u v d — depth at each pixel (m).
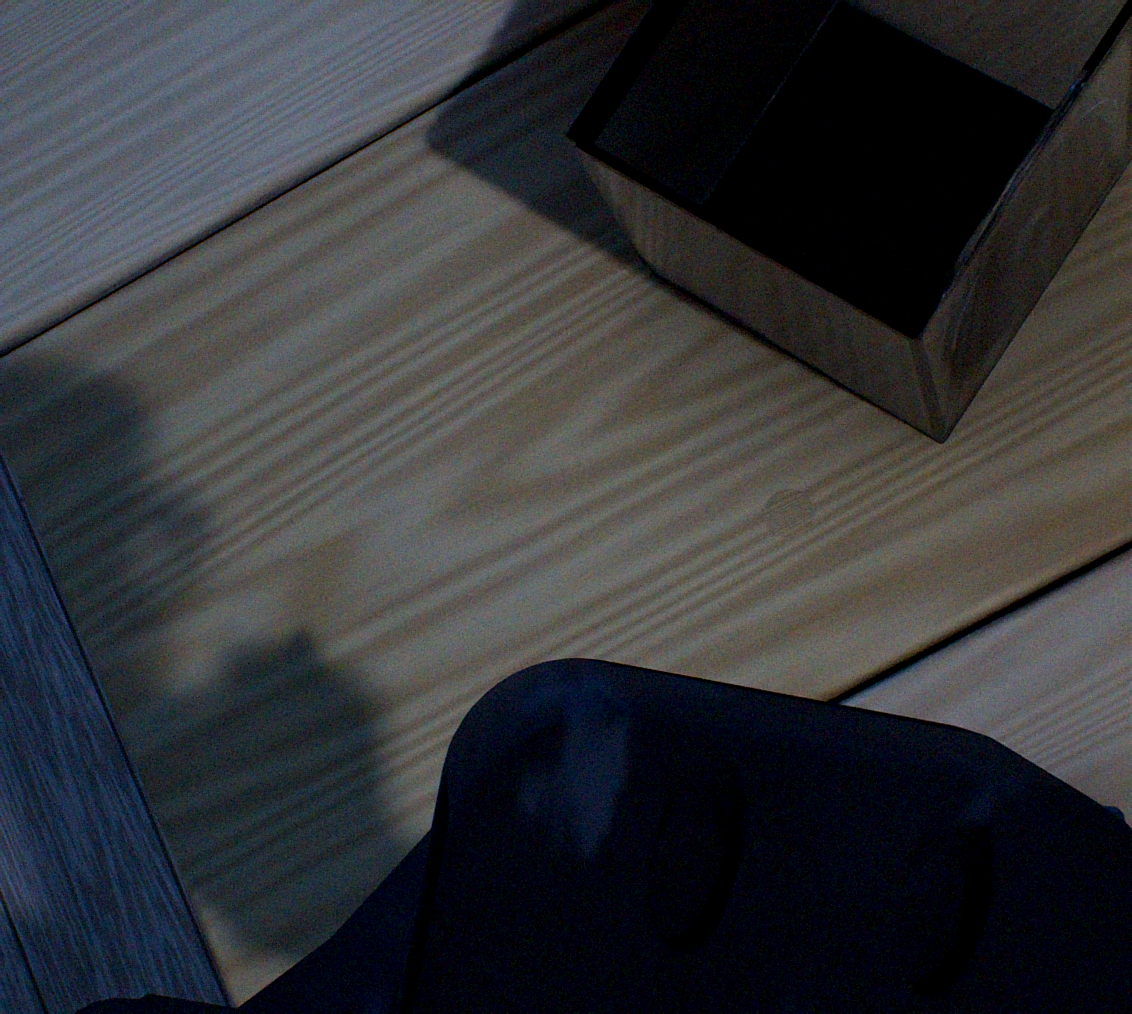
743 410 0.460
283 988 0.234
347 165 0.497
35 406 0.503
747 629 0.450
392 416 0.480
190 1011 0.205
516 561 0.466
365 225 0.492
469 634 0.465
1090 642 0.432
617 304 0.473
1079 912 0.133
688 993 0.131
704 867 0.133
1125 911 0.133
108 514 0.492
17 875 1.280
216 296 0.497
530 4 0.494
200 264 0.500
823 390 0.457
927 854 0.133
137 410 0.496
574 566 0.462
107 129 0.514
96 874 1.268
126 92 0.515
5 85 0.523
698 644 0.452
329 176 0.497
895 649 0.442
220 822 0.469
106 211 0.509
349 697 0.468
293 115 0.502
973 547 0.442
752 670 0.448
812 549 0.450
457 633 0.465
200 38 0.513
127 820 1.271
